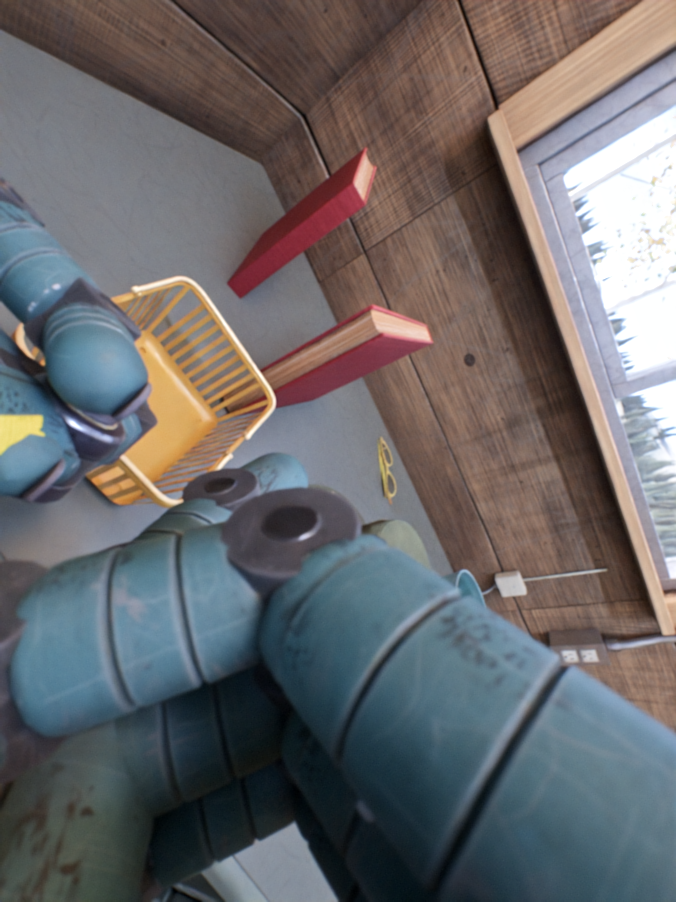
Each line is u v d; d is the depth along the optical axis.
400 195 0.660
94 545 0.267
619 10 0.483
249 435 0.318
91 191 0.358
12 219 0.118
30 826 0.057
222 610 0.061
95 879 0.057
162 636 0.058
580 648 0.818
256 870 0.291
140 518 0.301
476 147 0.594
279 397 0.416
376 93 0.616
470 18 0.539
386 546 0.072
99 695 0.056
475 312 0.687
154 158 0.448
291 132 0.686
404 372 0.780
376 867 0.060
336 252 0.740
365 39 0.570
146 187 0.422
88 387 0.100
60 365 0.098
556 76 0.517
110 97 0.417
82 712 0.055
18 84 0.326
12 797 0.060
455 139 0.600
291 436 0.509
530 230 0.569
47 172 0.325
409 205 0.661
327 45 0.548
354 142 0.655
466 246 0.653
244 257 0.548
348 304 0.770
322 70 0.589
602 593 0.800
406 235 0.682
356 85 0.622
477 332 0.698
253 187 0.638
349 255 0.732
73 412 0.121
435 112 0.596
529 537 0.814
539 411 0.709
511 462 0.766
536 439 0.730
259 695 0.081
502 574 0.864
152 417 0.191
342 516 0.075
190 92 0.516
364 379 0.820
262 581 0.062
